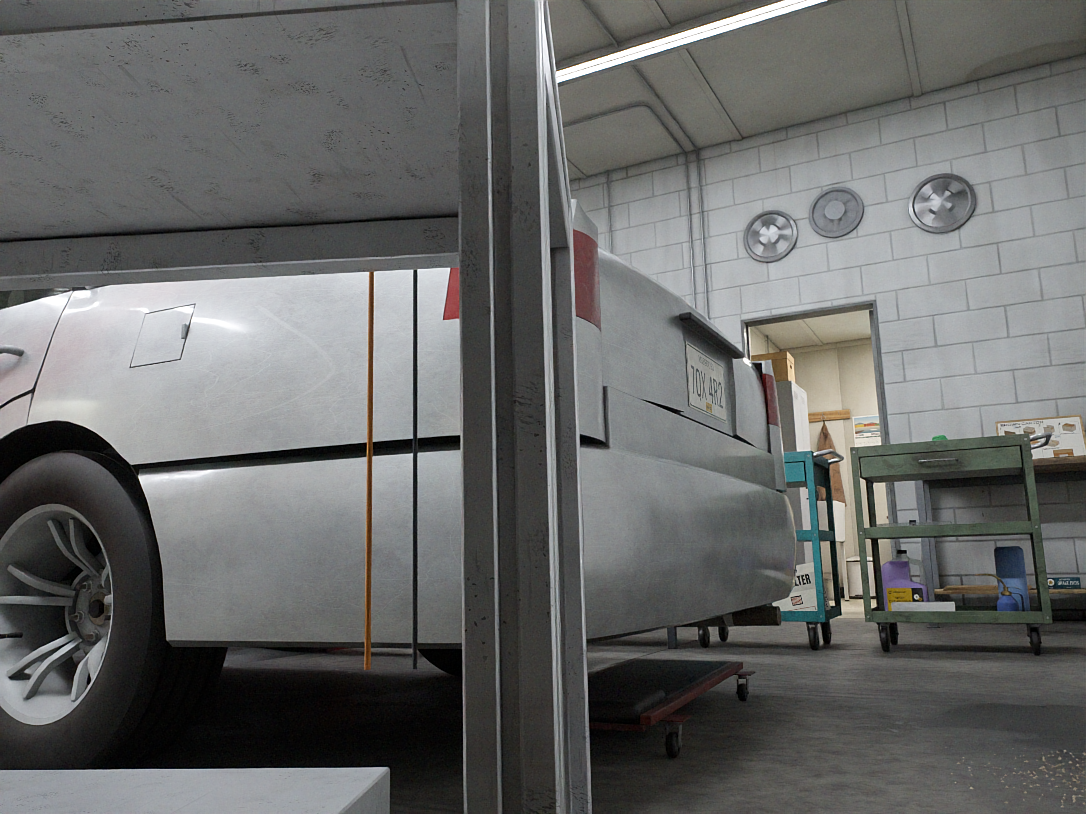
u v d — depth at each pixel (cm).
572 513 72.3
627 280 169.8
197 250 79.3
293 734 214.7
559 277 75.9
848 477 844.4
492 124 41.7
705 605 175.6
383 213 77.4
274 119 60.8
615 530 139.9
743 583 198.1
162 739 171.6
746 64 536.6
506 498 38.6
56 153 64.9
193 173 68.7
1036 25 504.2
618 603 140.2
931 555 526.9
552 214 69.0
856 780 157.3
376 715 239.2
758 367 280.5
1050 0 481.6
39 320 193.7
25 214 75.7
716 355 220.2
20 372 188.2
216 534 151.9
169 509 158.0
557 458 73.9
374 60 54.0
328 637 142.6
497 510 38.0
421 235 77.8
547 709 36.2
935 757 173.5
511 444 39.0
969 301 544.9
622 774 166.1
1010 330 531.8
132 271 79.6
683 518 163.9
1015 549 362.7
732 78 551.8
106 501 167.7
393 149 65.6
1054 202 530.8
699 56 526.8
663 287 191.3
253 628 147.4
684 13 484.9
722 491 189.5
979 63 542.0
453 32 45.1
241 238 79.2
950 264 553.2
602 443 151.3
